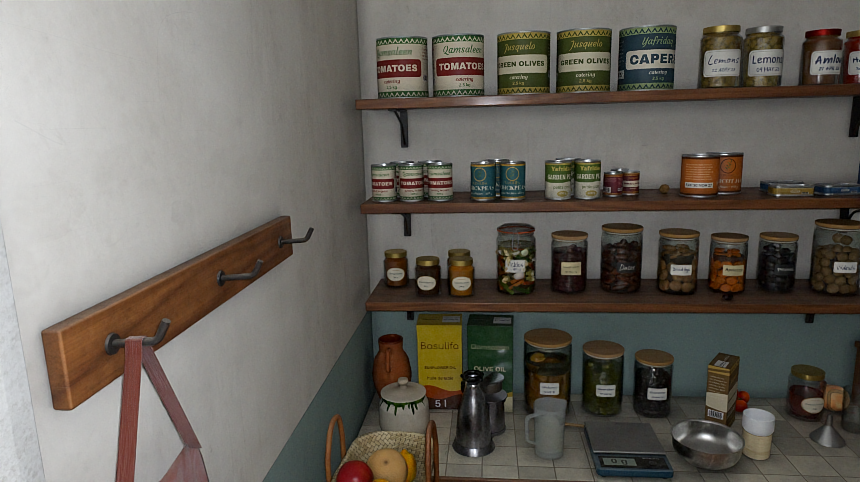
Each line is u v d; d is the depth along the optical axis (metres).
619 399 1.928
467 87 1.719
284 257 1.151
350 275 1.798
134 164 0.701
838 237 1.784
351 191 1.818
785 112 1.844
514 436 1.829
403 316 2.105
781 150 1.868
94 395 0.627
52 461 0.566
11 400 0.500
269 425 1.127
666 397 1.899
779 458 1.675
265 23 1.119
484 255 2.033
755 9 1.795
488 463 1.690
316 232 1.444
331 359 1.574
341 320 1.684
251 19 1.053
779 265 1.767
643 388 1.916
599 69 1.673
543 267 2.020
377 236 2.057
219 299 0.871
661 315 2.011
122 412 0.602
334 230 1.613
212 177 0.899
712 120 1.871
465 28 1.891
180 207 0.805
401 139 1.973
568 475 1.624
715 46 1.652
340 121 1.687
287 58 1.242
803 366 1.910
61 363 0.552
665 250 1.793
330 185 1.575
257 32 1.080
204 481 0.762
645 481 1.588
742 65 1.735
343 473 1.328
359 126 1.938
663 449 1.666
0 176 0.508
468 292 1.830
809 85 1.567
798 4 1.780
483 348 1.947
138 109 0.710
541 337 1.937
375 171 1.777
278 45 1.188
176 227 0.795
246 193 1.026
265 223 1.101
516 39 1.679
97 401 0.632
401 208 1.742
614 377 1.907
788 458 1.674
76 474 0.599
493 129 1.945
